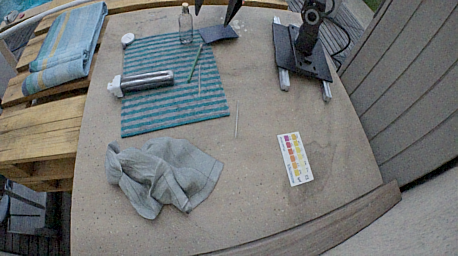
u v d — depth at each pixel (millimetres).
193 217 311
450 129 245
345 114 472
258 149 386
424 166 323
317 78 483
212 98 419
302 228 283
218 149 374
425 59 296
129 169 296
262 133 404
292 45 511
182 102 404
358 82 548
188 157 350
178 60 457
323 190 365
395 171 421
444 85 252
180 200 292
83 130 344
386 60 423
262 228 318
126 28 500
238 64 485
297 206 343
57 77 369
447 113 251
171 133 374
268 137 402
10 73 879
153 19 531
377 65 460
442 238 86
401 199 329
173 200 295
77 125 361
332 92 501
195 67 454
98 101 380
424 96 317
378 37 436
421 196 248
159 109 388
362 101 540
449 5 194
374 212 308
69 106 378
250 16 603
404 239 144
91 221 273
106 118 365
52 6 564
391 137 434
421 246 104
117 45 464
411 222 174
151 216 284
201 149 368
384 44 420
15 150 297
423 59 302
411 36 325
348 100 500
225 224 313
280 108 442
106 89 396
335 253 241
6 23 1446
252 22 587
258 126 410
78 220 268
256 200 339
